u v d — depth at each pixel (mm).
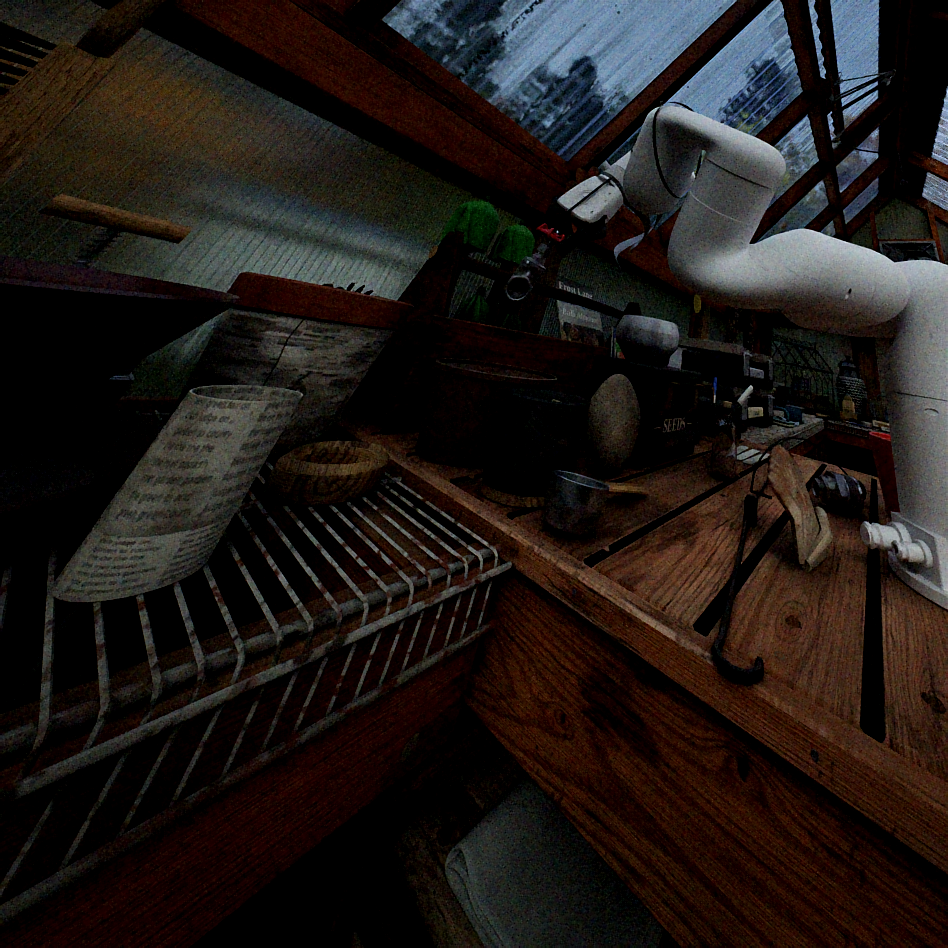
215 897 146
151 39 471
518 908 254
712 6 1087
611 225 1211
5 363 185
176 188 477
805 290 314
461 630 238
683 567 274
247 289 356
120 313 210
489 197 742
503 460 335
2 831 113
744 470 583
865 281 339
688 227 345
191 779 144
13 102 347
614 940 248
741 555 301
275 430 223
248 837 155
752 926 156
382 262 674
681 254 347
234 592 498
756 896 159
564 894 266
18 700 212
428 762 311
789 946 150
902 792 147
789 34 1319
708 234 333
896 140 2336
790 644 214
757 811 170
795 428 1291
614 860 184
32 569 342
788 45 1355
